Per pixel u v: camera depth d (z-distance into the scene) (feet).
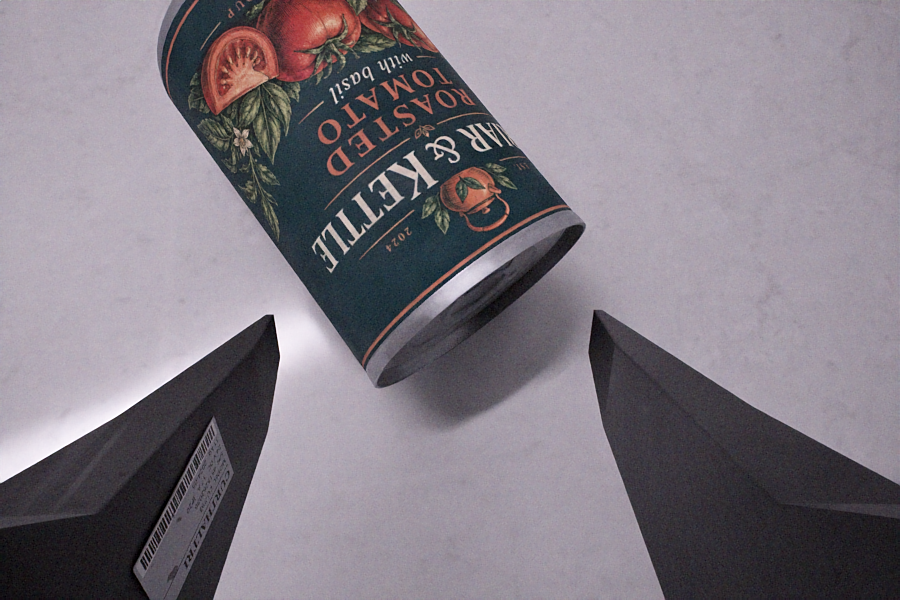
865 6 0.809
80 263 0.651
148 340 0.634
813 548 0.219
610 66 0.762
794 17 0.799
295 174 0.487
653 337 0.669
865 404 0.663
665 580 0.331
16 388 0.613
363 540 0.594
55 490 0.248
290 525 0.593
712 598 0.287
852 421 0.657
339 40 0.492
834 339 0.681
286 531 0.592
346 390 0.632
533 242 0.456
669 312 0.678
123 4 0.742
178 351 0.632
